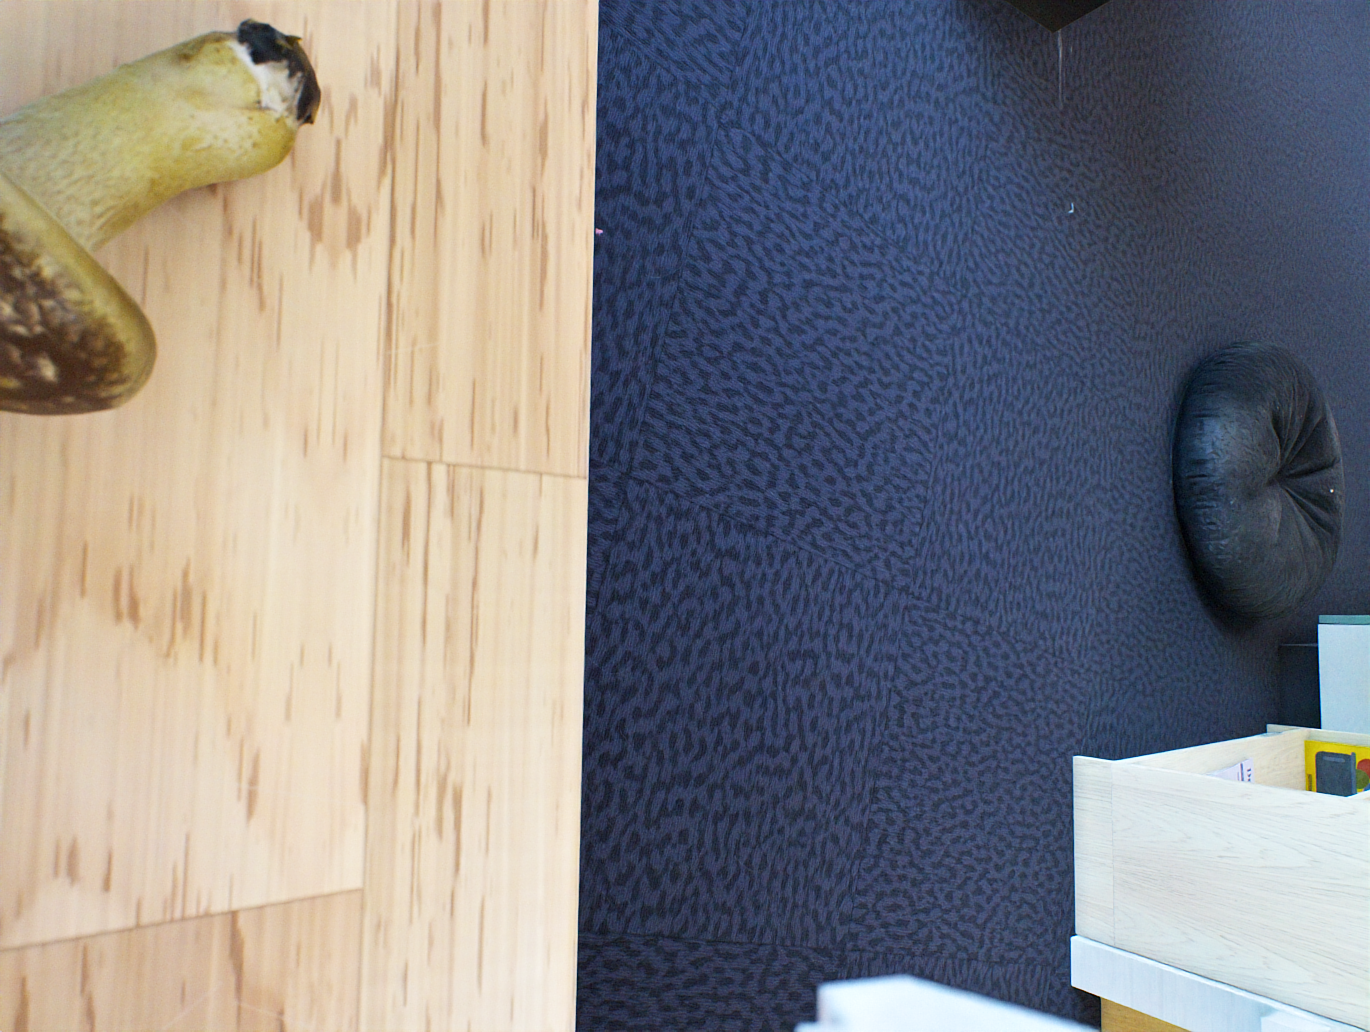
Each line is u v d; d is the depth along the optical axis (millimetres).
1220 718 1873
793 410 1192
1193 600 1828
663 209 1082
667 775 1044
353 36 130
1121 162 1743
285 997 119
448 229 137
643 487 1044
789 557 1174
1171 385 1818
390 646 129
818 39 1256
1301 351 2229
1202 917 1354
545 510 145
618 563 1019
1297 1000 1247
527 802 140
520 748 140
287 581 121
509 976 137
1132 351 1731
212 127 105
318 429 125
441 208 137
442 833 132
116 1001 108
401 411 132
